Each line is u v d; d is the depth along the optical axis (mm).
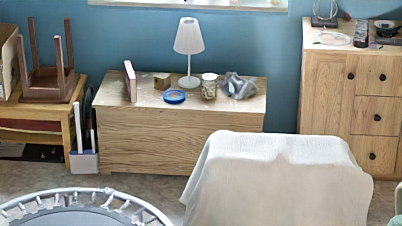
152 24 4316
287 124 4549
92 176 4283
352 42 3915
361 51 3838
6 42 4116
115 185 4209
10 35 4182
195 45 4070
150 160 4220
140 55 4418
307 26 4089
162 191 4162
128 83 4072
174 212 4001
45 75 4413
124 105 4041
